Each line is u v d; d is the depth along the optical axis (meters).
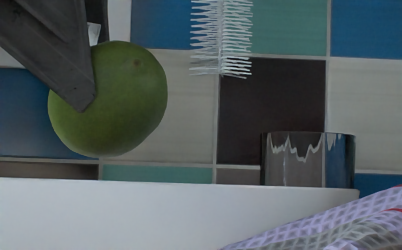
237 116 0.968
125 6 0.955
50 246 0.668
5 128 0.946
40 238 0.667
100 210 0.666
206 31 0.940
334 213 0.585
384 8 0.988
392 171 0.980
